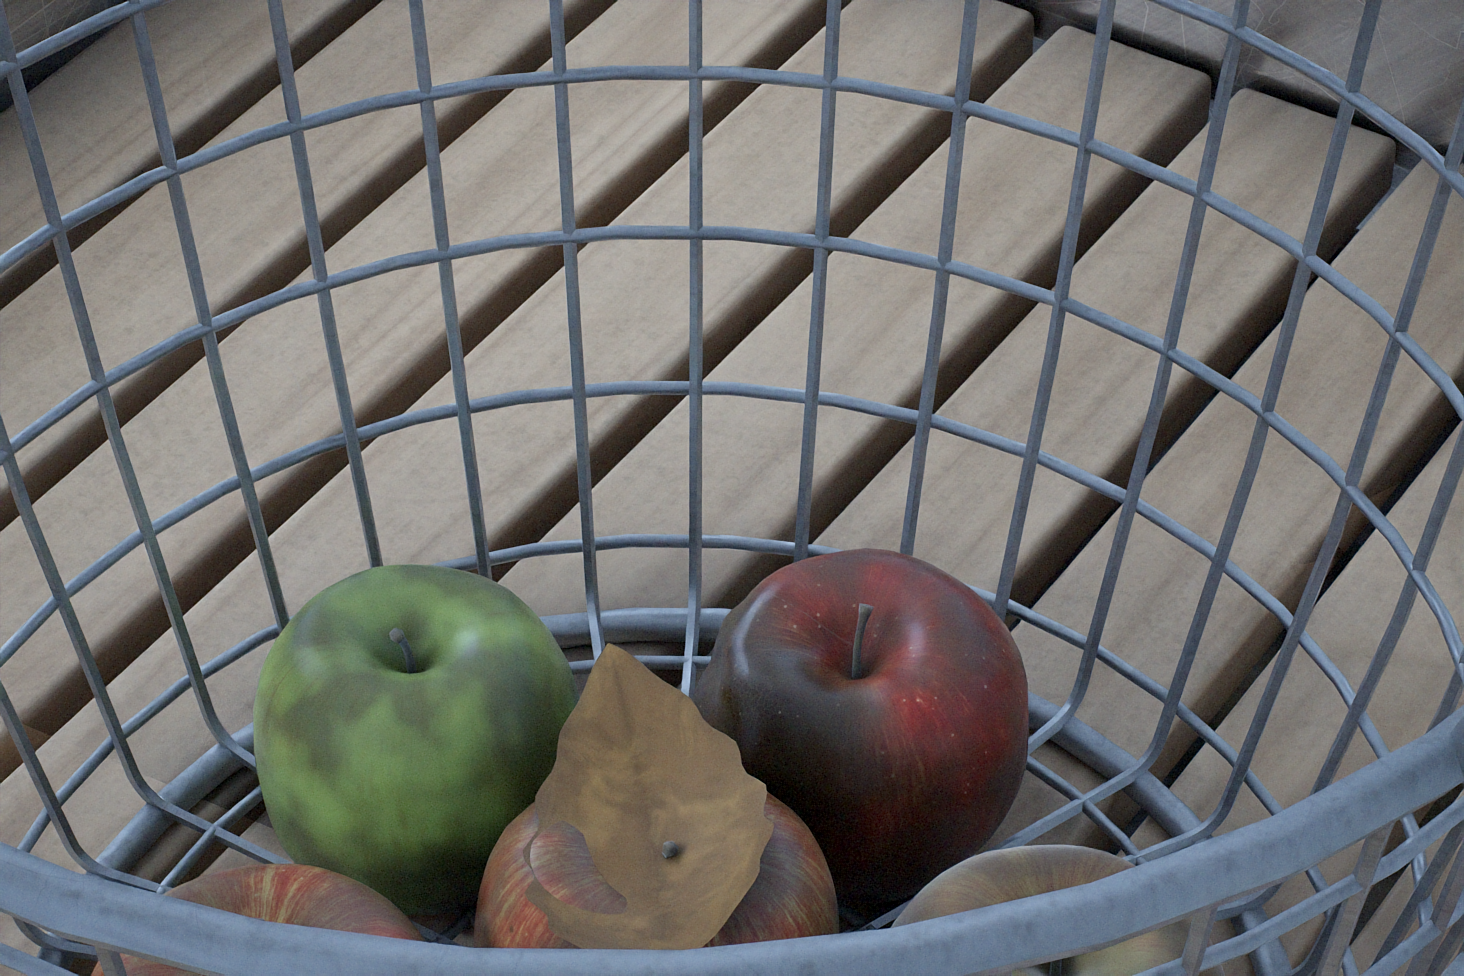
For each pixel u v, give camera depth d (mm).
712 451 1032
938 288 933
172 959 589
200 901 829
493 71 1155
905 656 888
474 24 1171
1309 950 915
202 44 1164
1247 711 962
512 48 1162
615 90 1147
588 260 1090
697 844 833
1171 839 920
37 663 977
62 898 592
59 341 1066
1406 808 609
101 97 1146
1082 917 589
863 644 900
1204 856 597
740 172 1118
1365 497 870
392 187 1130
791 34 1175
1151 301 1076
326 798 877
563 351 1062
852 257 1090
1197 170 1117
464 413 953
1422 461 1119
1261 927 624
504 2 1179
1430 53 1109
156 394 1067
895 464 1028
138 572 1000
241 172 1120
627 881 831
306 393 1050
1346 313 1071
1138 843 931
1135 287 1080
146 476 1027
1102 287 1080
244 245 1096
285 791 886
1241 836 600
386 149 1127
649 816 842
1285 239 874
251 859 929
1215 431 1037
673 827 839
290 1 1180
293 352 1062
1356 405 1044
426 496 1020
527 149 1127
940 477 1024
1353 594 992
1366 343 1062
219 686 971
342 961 583
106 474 1027
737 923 825
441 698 873
